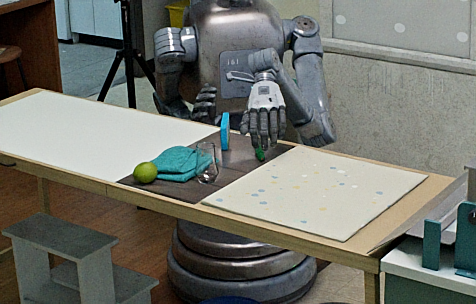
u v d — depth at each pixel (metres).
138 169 2.788
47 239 3.312
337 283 3.972
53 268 3.642
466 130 4.039
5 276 4.113
